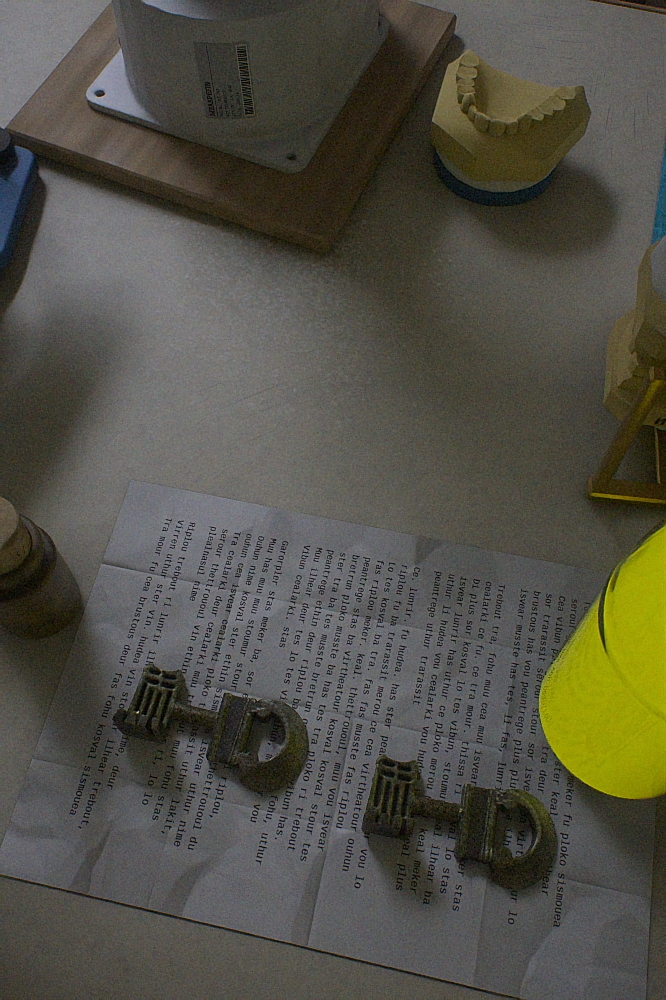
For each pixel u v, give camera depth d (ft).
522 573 1.350
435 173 1.706
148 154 1.666
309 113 1.666
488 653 1.296
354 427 1.462
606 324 1.555
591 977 1.117
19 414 1.468
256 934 1.135
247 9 1.468
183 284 1.587
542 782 1.218
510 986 1.112
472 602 1.329
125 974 1.117
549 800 1.208
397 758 1.230
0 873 1.164
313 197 1.623
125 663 1.286
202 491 1.409
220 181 1.638
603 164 1.719
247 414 1.471
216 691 1.269
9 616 1.224
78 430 1.456
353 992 1.110
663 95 1.801
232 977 1.116
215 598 1.329
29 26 1.878
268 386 1.495
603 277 1.600
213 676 1.278
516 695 1.269
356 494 1.409
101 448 1.441
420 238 1.636
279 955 1.127
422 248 1.626
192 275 1.595
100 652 1.292
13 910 1.148
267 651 1.295
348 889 1.158
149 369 1.508
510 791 1.184
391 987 1.113
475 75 1.604
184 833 1.187
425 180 1.698
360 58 1.743
